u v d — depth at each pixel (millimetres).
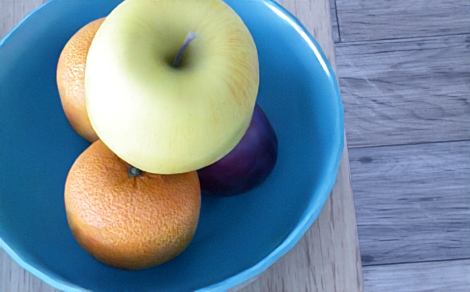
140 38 438
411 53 1467
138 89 428
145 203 472
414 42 1475
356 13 1500
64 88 509
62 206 538
